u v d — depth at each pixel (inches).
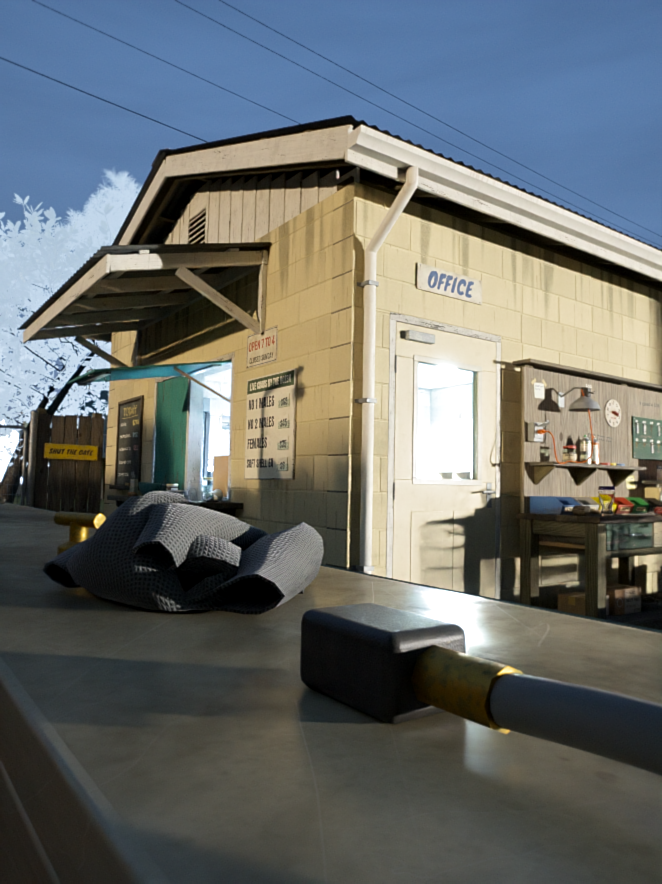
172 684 7.96
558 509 159.41
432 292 157.33
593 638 10.92
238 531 14.35
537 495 169.10
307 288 159.09
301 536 14.46
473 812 4.92
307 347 157.36
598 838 4.55
